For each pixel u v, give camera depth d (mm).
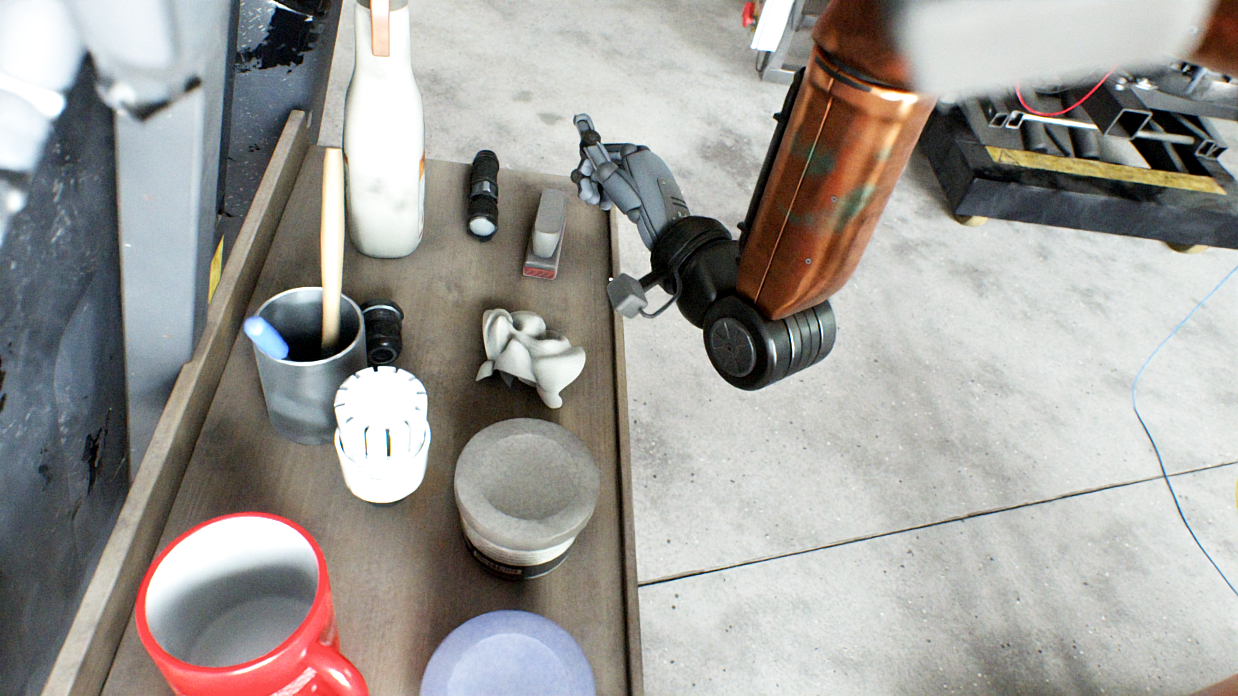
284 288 625
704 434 1698
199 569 410
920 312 2096
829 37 421
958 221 2388
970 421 1867
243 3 662
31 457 449
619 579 515
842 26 413
